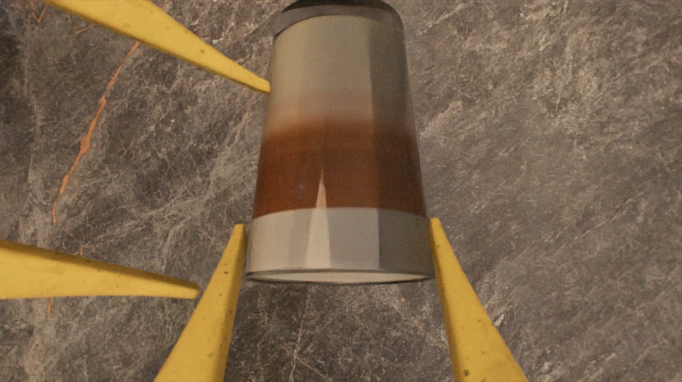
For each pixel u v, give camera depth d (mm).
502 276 439
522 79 431
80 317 461
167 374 147
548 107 431
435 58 434
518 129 433
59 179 457
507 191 435
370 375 449
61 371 464
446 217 439
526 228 436
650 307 433
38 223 460
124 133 452
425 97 436
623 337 435
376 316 446
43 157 457
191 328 160
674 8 422
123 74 450
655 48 424
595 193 431
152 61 448
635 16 424
